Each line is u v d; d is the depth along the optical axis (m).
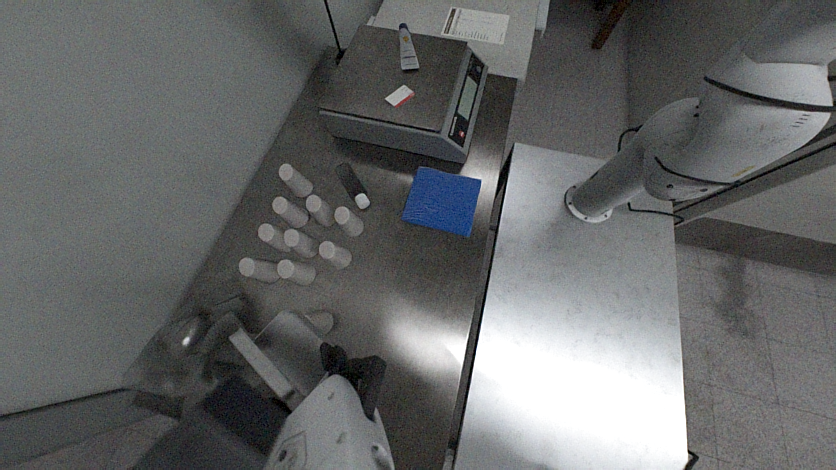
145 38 0.372
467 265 0.534
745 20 1.081
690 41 1.361
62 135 0.319
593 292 0.599
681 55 1.402
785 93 0.260
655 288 0.599
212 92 0.482
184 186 0.473
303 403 0.191
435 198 0.582
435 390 0.458
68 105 0.318
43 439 0.356
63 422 0.373
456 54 0.605
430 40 0.622
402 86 0.572
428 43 0.619
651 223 0.654
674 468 0.486
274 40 0.588
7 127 0.280
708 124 0.311
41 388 0.353
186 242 0.501
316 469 0.144
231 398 0.087
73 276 0.358
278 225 0.572
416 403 0.452
